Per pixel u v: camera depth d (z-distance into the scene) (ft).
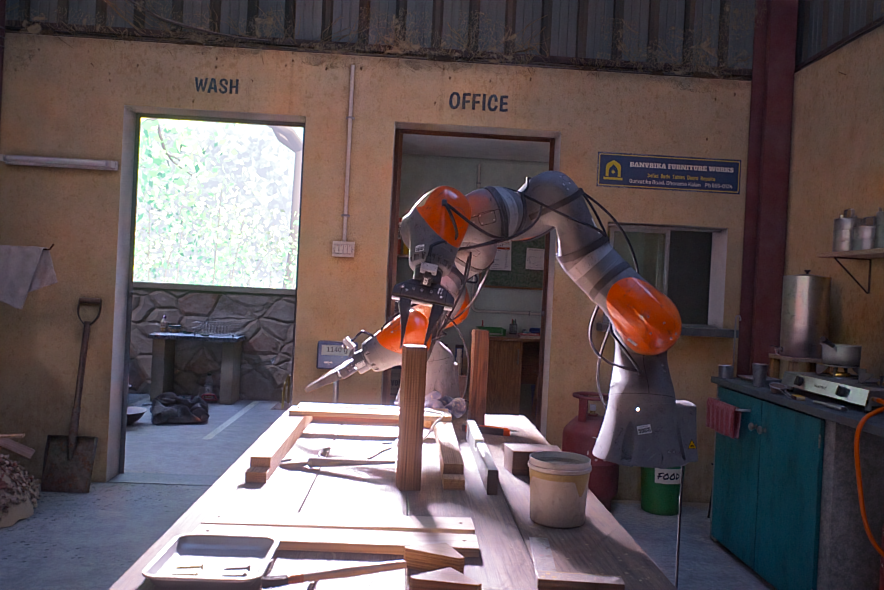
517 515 4.794
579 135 14.457
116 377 14.292
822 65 13.036
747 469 11.178
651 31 14.944
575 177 14.458
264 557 3.829
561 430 14.472
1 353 13.933
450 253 5.599
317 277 14.219
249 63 14.132
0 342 13.931
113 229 14.023
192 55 14.078
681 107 14.555
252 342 24.380
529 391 24.846
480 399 7.793
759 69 14.589
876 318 11.182
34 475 13.975
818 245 12.876
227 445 17.634
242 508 4.656
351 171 14.240
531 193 6.545
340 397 14.254
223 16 14.428
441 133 14.946
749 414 11.200
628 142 14.506
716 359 14.618
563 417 14.472
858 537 9.096
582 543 4.317
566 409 14.474
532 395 24.025
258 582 3.535
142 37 14.153
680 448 6.556
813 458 9.401
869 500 9.100
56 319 13.979
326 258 14.226
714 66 14.898
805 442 9.606
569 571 3.871
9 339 13.938
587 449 13.413
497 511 4.859
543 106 14.419
